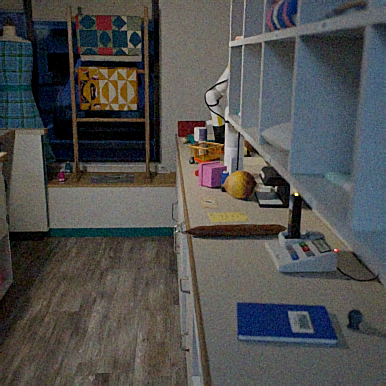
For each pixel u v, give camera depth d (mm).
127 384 2275
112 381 2295
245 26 1600
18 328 2726
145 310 2941
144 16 3903
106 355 2493
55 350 2529
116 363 2430
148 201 4081
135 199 4069
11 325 2755
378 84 627
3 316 2849
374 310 1127
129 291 3175
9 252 3018
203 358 937
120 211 4087
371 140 645
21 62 3880
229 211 1835
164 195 4077
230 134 2271
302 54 952
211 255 1425
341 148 1006
